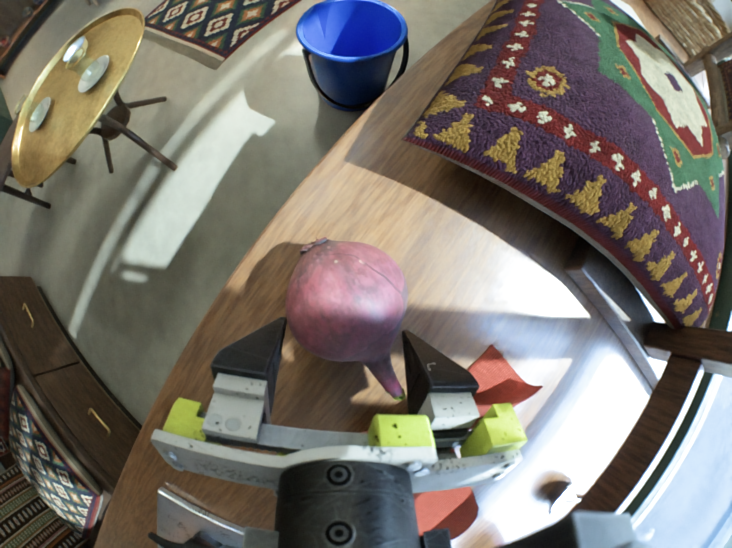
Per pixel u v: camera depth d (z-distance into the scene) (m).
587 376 0.211
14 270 0.748
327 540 0.061
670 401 0.127
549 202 0.154
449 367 0.140
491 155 0.149
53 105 0.360
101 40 0.364
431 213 0.210
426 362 0.143
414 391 0.144
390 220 0.210
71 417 0.492
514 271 0.211
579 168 0.129
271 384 0.128
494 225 0.211
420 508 0.204
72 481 0.361
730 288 0.195
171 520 0.191
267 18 0.786
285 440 0.100
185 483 0.202
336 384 0.207
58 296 0.756
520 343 0.210
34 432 0.358
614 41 0.107
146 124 0.775
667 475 0.175
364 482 0.079
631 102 0.103
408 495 0.083
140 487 0.200
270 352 0.130
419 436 0.097
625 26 0.111
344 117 0.787
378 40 0.662
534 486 0.209
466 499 0.204
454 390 0.125
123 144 0.772
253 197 0.779
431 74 0.213
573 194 0.139
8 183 0.751
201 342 0.205
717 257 0.109
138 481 0.201
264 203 0.779
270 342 0.140
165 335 0.767
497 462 0.100
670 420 0.117
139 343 0.764
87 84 0.357
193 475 0.203
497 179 0.162
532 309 0.211
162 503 0.191
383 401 0.207
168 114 0.777
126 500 0.199
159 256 0.770
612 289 0.188
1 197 0.748
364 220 0.209
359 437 0.108
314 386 0.207
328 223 0.209
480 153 0.151
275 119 0.783
